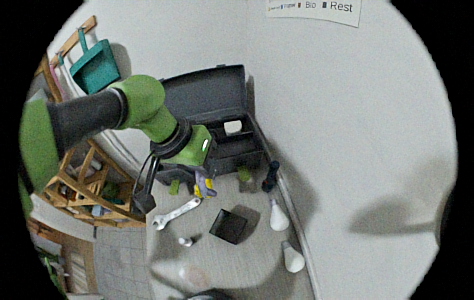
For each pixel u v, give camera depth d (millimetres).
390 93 65
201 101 512
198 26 323
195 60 445
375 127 103
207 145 189
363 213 134
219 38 387
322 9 81
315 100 207
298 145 312
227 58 471
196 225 392
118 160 755
